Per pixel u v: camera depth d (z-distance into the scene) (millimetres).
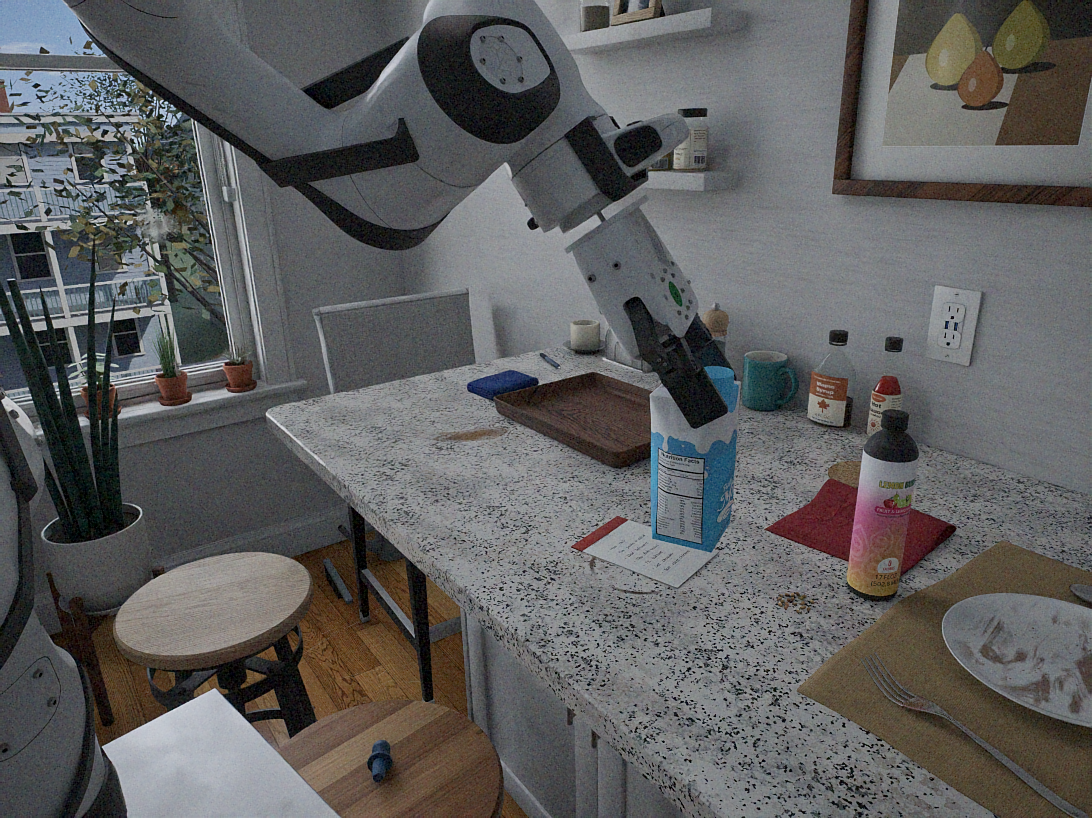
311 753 1061
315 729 1104
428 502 1082
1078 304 1022
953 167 1103
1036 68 992
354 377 2069
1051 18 967
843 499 1018
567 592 861
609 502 1069
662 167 1541
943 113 1098
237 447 2530
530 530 998
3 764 402
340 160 495
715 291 1540
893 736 641
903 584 860
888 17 1132
